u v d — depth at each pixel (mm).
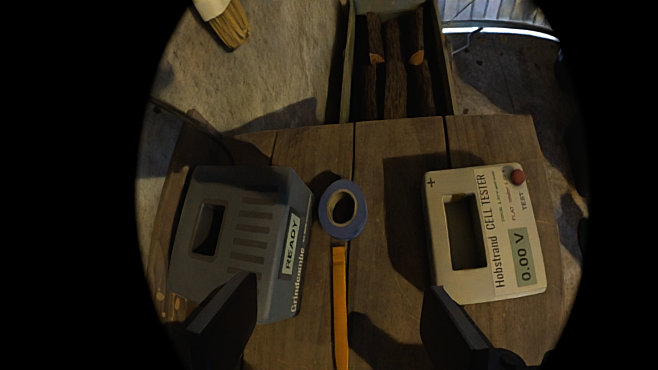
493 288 188
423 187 237
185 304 264
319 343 228
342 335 224
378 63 1027
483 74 1259
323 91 961
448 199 232
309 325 235
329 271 251
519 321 200
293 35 659
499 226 204
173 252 206
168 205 248
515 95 1176
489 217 209
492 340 200
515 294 183
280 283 195
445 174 231
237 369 230
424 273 233
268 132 336
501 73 1241
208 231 227
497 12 1296
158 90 238
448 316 70
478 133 274
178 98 278
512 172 215
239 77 418
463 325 66
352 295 238
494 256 196
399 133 294
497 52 1298
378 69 1087
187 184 280
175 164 260
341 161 296
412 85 982
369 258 248
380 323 225
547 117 1097
